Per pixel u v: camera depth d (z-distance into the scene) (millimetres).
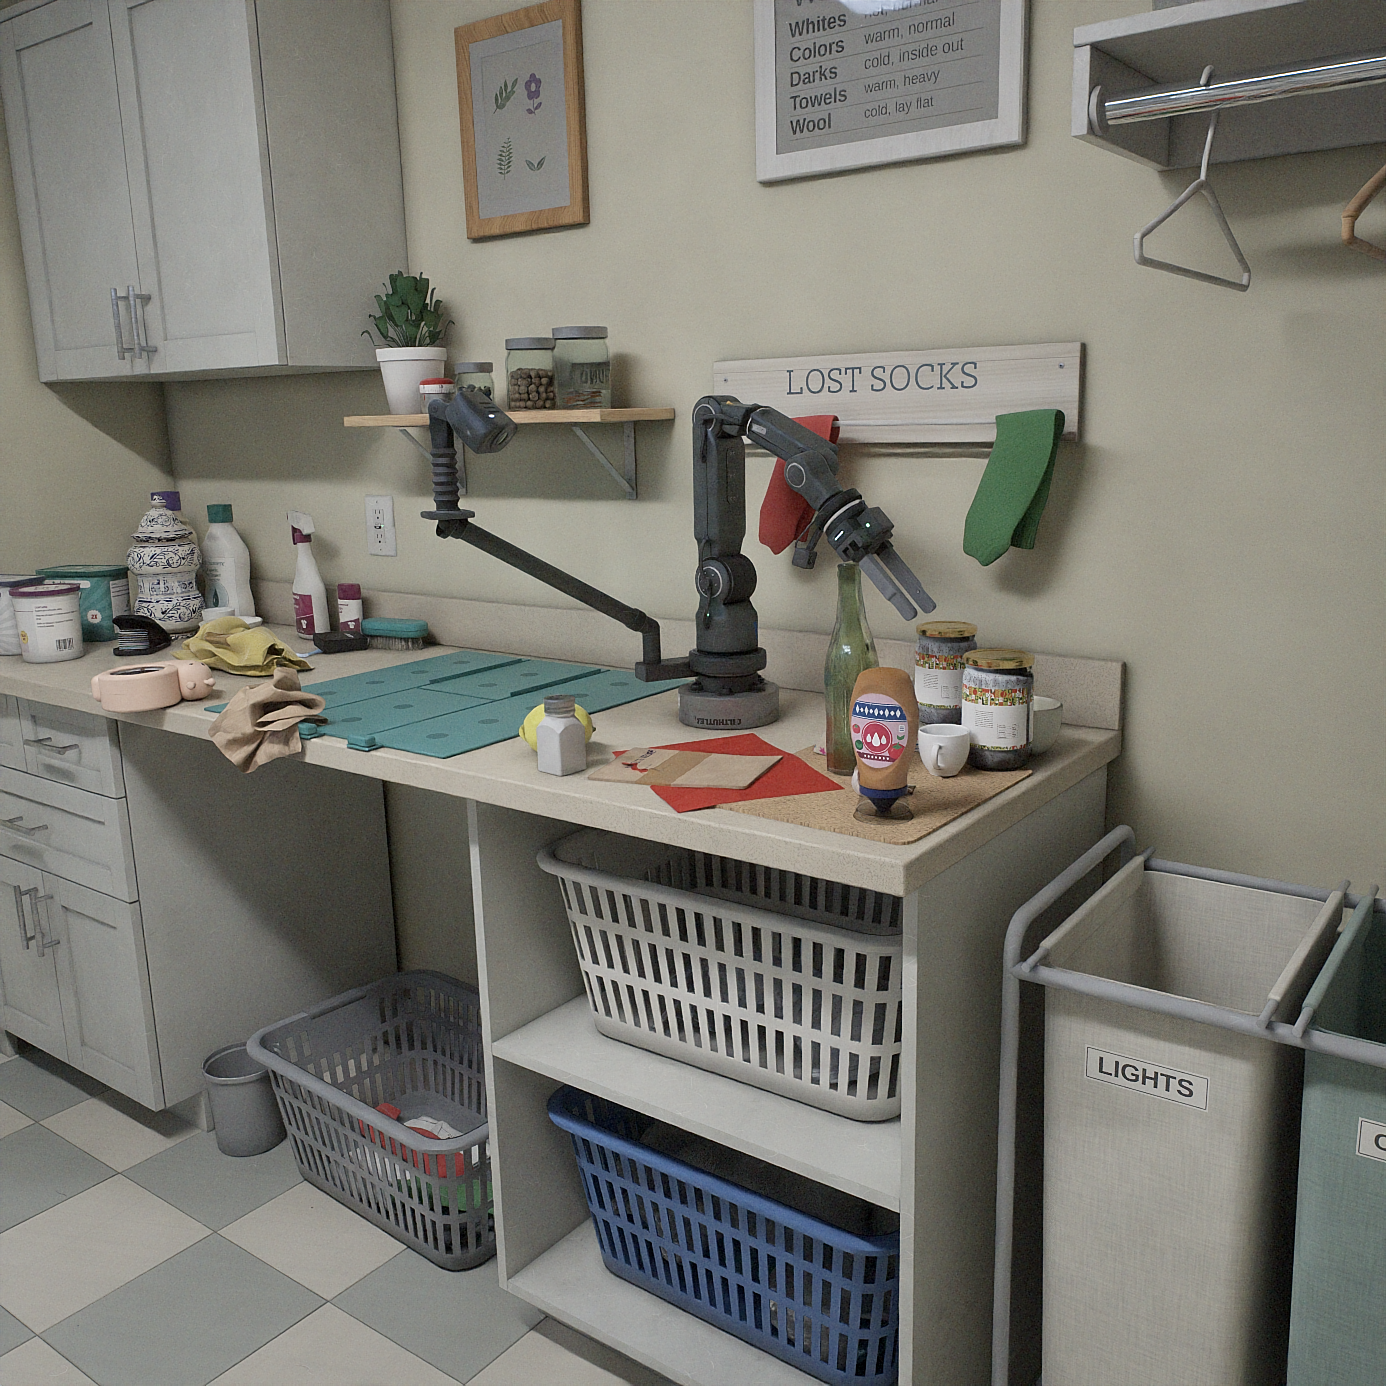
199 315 2365
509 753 1730
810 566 1697
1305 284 1538
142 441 2978
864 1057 1545
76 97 2470
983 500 1750
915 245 1824
